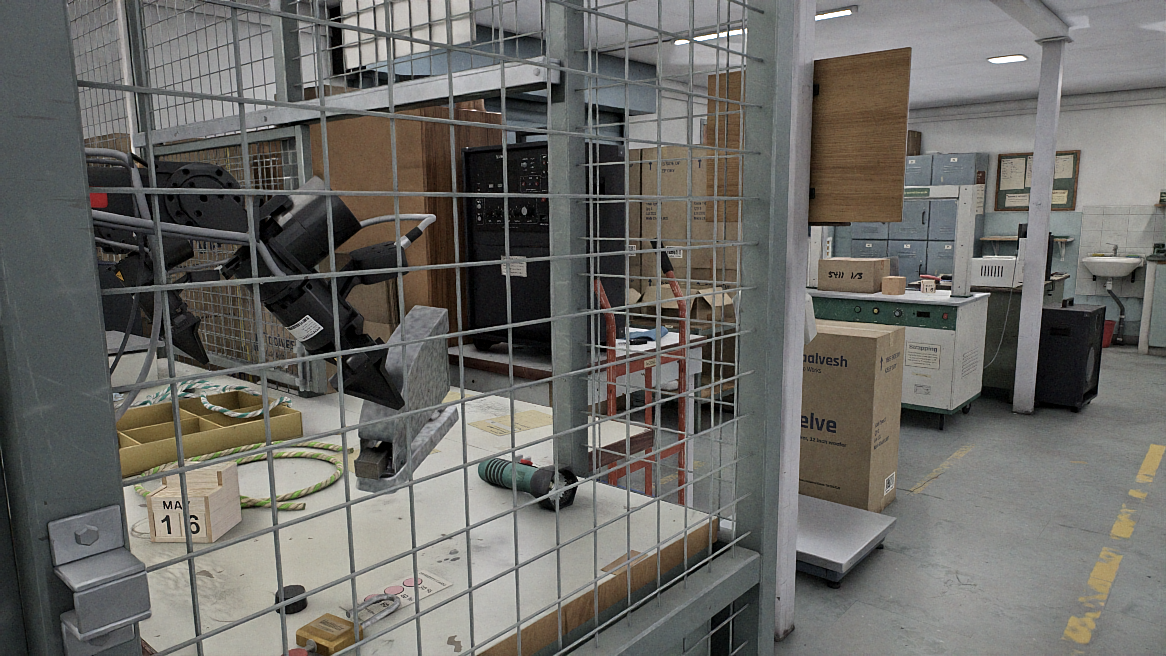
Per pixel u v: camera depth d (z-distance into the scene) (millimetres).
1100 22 4388
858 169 2074
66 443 362
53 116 346
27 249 343
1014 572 2727
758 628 948
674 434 4444
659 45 713
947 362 4344
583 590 775
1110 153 7093
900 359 3294
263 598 765
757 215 876
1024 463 3884
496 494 1041
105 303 2009
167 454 1158
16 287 342
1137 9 4106
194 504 888
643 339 2616
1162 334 6571
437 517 964
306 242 684
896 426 3341
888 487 3334
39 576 361
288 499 1025
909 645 2278
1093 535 3027
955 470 3791
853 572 2738
